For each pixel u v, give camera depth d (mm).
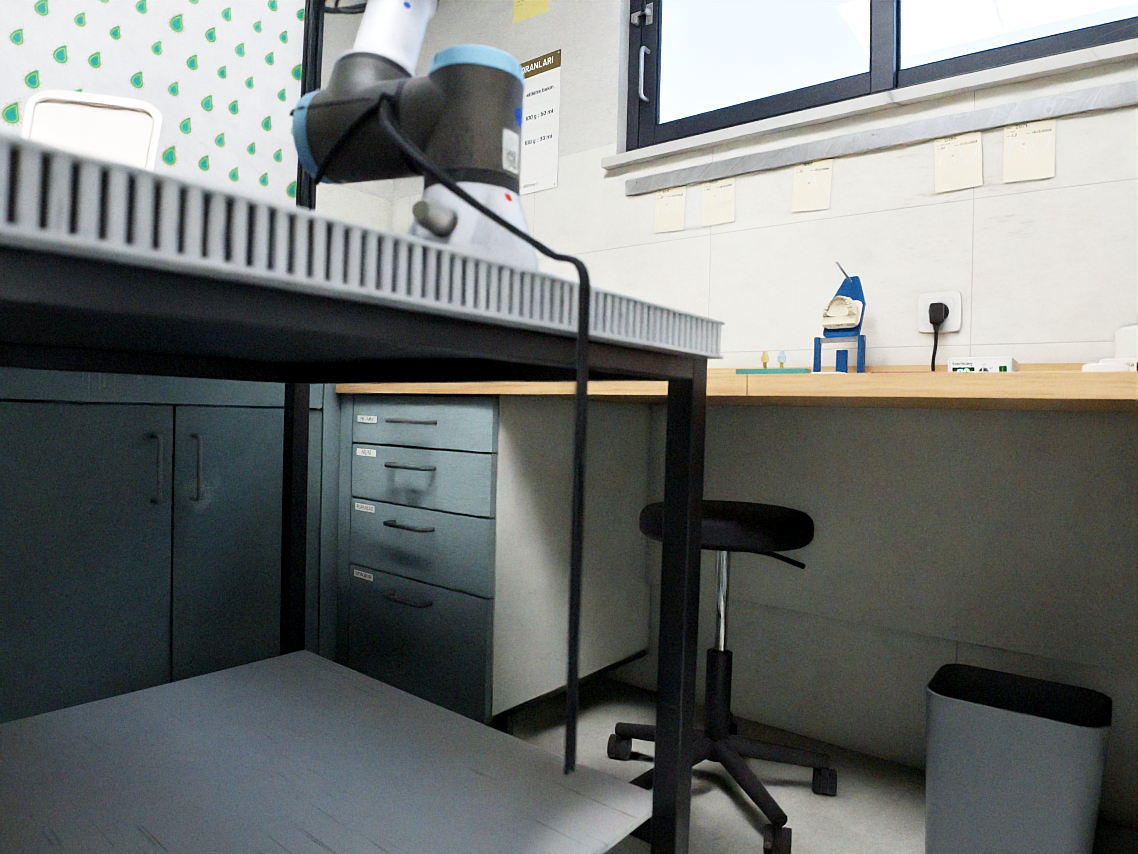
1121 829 1244
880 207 1548
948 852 1116
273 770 962
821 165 1625
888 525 1502
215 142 1329
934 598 1443
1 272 332
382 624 1632
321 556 1732
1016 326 1384
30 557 1255
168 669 1453
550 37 2144
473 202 548
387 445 1792
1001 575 1367
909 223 1510
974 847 1092
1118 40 1308
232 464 1551
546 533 1555
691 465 875
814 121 1621
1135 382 771
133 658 1399
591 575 1690
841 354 1475
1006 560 1362
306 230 417
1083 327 1313
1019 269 1380
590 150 2046
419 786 938
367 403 1672
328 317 476
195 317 407
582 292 562
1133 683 1256
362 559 1681
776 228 1697
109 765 947
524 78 2204
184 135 1284
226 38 1335
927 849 1151
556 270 2121
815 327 1638
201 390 1493
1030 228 1368
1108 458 1260
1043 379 828
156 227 354
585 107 2058
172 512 1459
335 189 2425
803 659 1647
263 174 1408
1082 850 1008
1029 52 1430
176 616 1464
